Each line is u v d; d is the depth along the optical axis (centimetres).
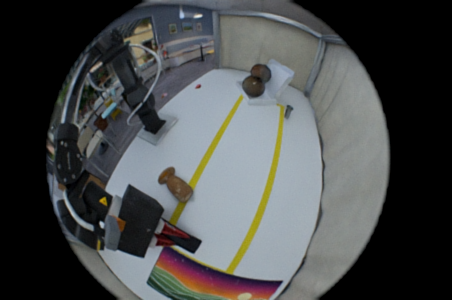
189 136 39.3
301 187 28.8
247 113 44.3
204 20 230.9
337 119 25.1
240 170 32.8
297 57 39.9
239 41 49.1
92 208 6.9
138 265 16.8
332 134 29.5
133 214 12.0
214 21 34.1
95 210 7.2
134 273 14.2
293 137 38.2
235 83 58.5
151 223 13.9
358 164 11.9
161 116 44.1
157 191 30.2
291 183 29.8
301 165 32.4
